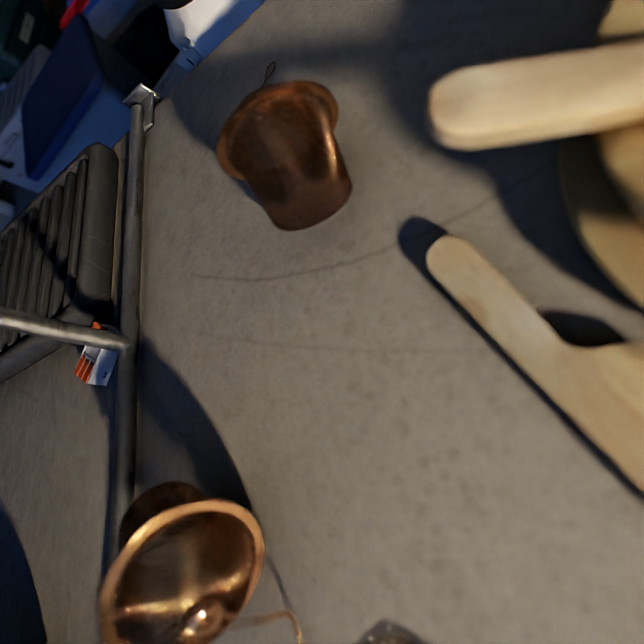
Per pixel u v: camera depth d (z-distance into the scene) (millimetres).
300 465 152
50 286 285
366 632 124
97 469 225
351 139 180
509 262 128
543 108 83
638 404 96
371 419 141
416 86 167
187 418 194
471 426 122
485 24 156
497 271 123
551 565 103
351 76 190
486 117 86
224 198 223
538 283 122
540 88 85
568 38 136
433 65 165
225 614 119
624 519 98
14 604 237
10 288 318
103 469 222
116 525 188
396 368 140
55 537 231
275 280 184
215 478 174
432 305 139
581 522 102
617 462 95
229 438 176
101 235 269
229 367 187
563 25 138
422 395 133
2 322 178
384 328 147
